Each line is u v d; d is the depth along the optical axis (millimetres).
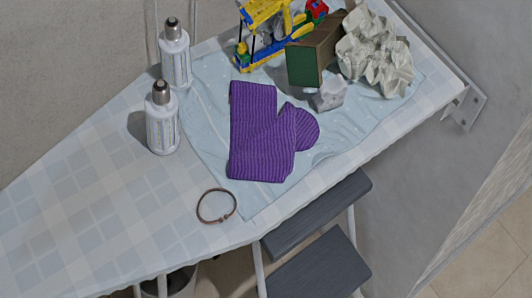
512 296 1789
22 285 667
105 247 710
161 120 744
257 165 792
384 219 1466
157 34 1049
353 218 1496
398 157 1322
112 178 768
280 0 848
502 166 1281
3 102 955
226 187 785
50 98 1023
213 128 840
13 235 700
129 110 836
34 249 695
